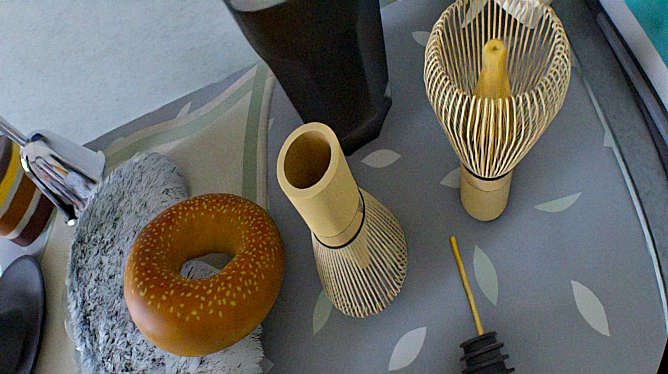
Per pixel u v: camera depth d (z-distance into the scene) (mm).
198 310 175
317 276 228
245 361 200
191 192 307
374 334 199
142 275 186
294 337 218
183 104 367
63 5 469
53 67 547
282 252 218
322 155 156
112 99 606
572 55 557
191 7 486
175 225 226
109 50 531
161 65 558
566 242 175
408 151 238
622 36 198
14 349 312
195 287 182
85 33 505
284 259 221
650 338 138
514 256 184
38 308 322
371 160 247
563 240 176
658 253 157
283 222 256
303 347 213
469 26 258
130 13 487
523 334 168
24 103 601
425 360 183
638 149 183
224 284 185
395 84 265
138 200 279
